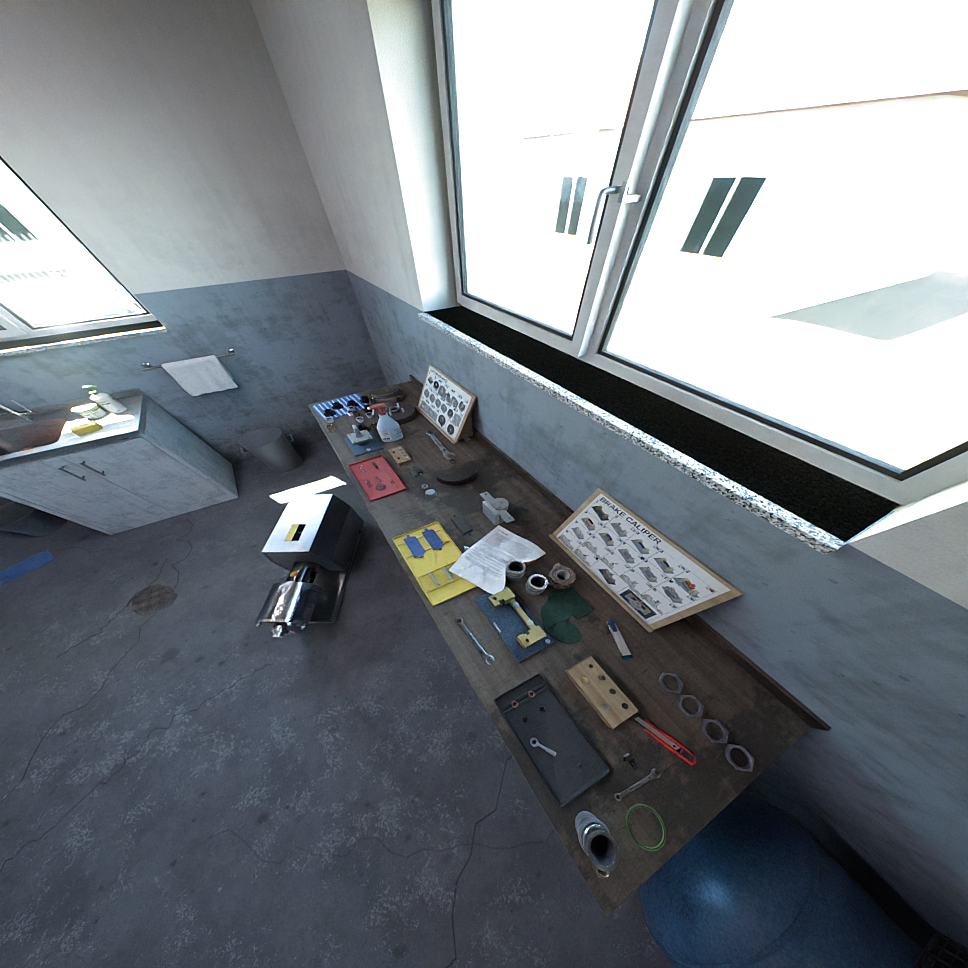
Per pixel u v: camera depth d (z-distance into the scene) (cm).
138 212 146.2
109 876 113.2
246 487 252.2
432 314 134.2
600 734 76.1
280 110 141.1
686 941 69.1
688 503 72.8
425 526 119.8
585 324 87.9
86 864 115.3
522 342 111.0
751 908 67.2
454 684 153.3
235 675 157.8
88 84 118.0
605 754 73.5
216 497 235.5
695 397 76.5
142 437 179.9
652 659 87.4
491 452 152.1
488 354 105.4
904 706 56.7
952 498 42.8
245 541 215.2
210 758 135.6
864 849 85.3
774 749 73.6
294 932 104.1
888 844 77.3
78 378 183.5
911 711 56.2
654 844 63.7
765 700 80.3
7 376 170.0
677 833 64.6
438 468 144.7
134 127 128.9
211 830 120.7
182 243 159.7
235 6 118.5
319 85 109.7
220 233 162.8
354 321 225.2
